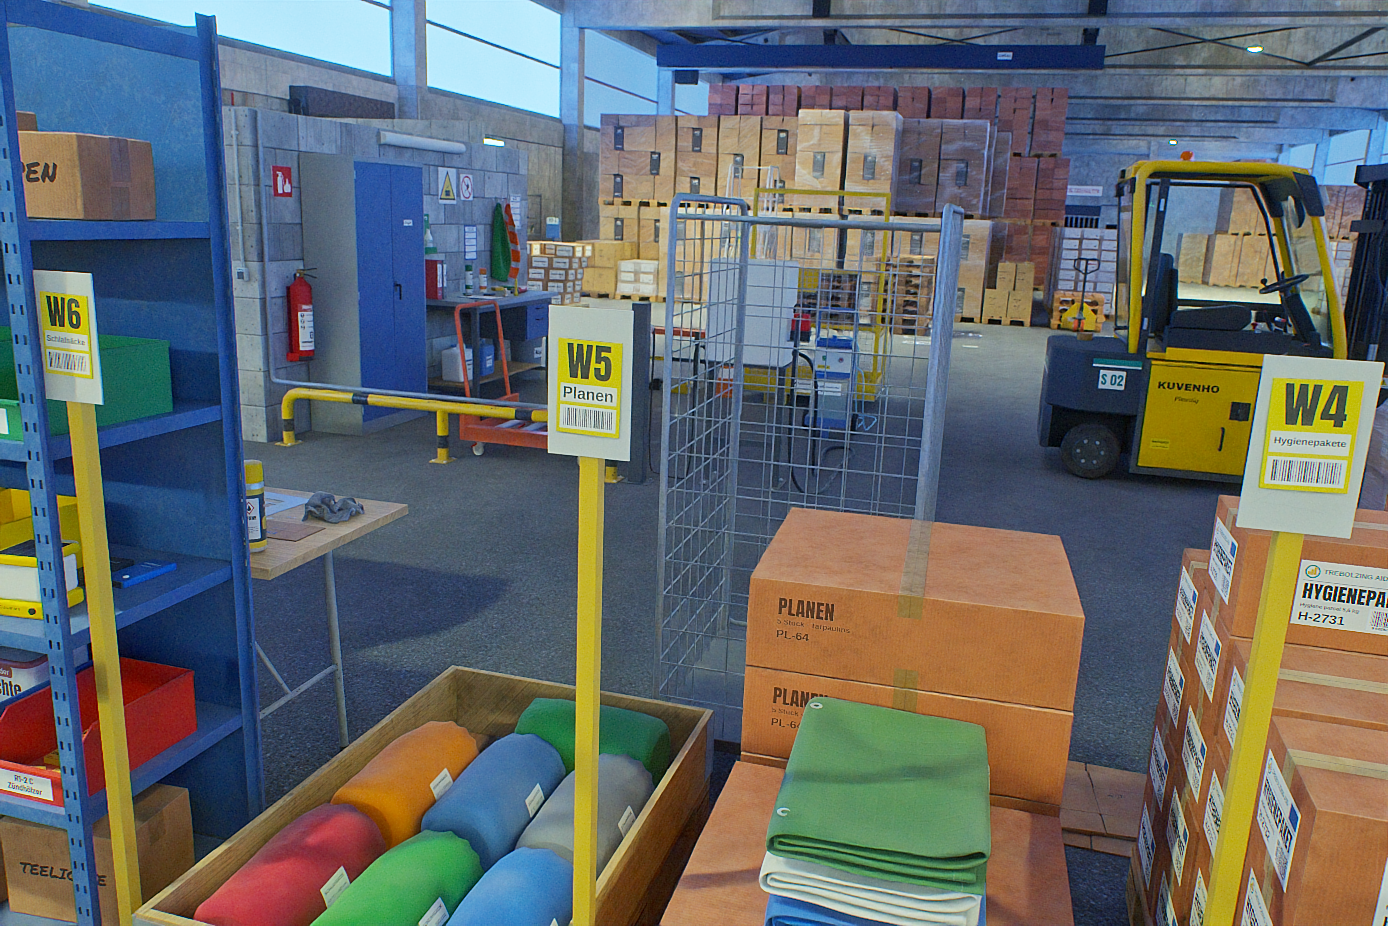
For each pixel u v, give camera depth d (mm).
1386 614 1855
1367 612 1862
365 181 7311
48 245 2319
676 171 20704
